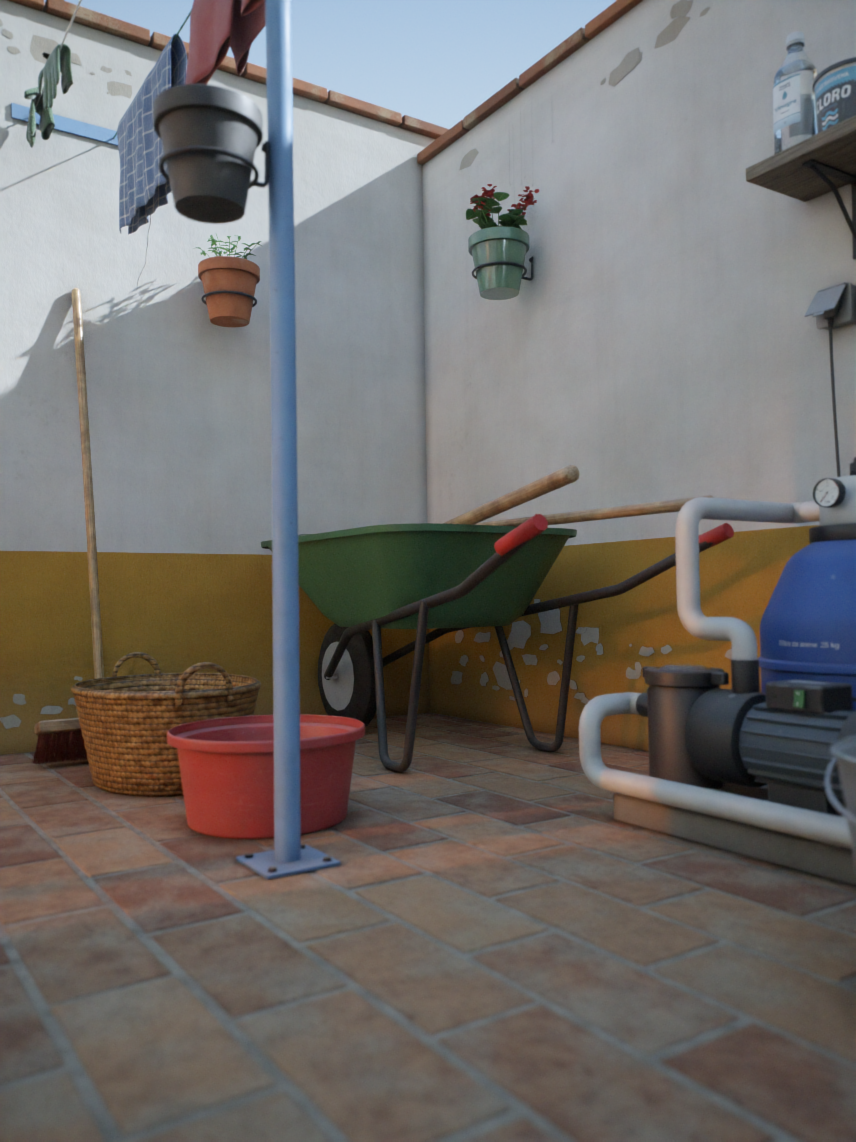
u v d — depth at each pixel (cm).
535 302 277.3
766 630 167.5
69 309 262.3
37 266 258.1
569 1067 79.9
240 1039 86.2
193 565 279.2
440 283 320.2
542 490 183.9
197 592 279.6
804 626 157.9
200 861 144.0
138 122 241.9
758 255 211.5
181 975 101.0
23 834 163.0
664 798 151.8
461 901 123.1
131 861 144.7
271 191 143.8
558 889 127.5
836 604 155.3
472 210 268.4
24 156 257.4
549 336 271.8
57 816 176.0
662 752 160.0
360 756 236.3
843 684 141.0
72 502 260.8
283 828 140.3
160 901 125.3
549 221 272.2
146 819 172.2
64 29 264.7
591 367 256.8
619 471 247.5
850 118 171.7
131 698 187.6
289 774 140.6
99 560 264.3
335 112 311.7
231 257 266.6
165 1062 82.0
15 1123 73.2
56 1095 77.1
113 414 267.9
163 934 112.9
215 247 274.0
